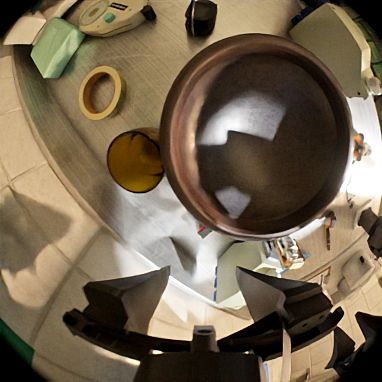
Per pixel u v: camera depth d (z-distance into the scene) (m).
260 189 0.215
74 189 0.185
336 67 0.089
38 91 0.155
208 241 0.316
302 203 0.183
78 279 0.135
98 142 0.241
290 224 0.174
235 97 0.166
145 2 0.097
